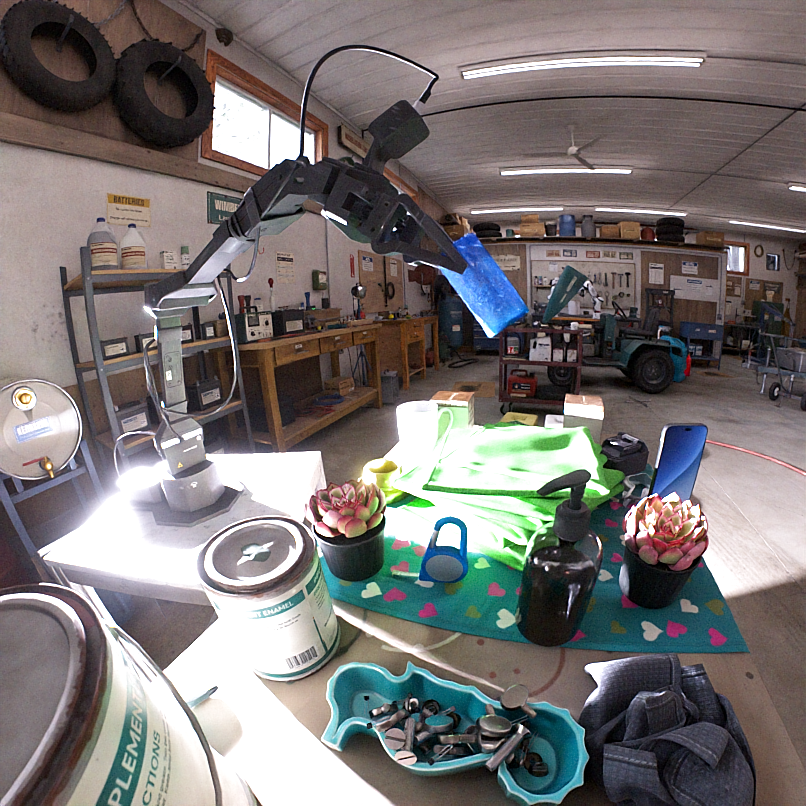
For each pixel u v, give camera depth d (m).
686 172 4.074
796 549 0.978
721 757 0.105
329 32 1.841
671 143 3.292
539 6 1.568
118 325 1.495
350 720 0.173
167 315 0.464
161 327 0.464
